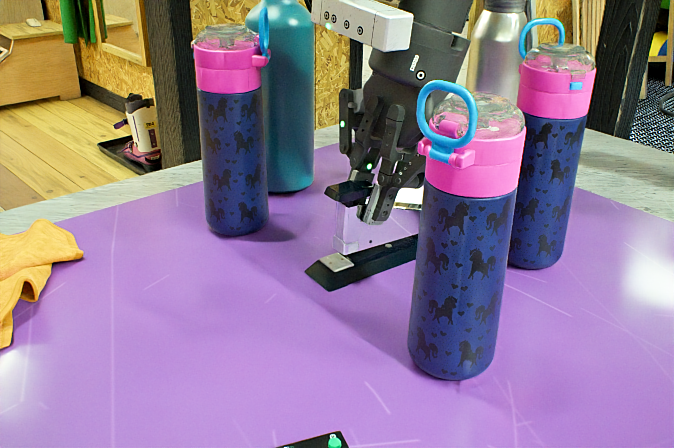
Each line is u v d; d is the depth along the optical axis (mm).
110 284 578
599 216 717
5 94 3238
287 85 686
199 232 667
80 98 3480
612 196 767
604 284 594
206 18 2104
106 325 525
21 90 3281
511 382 474
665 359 501
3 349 496
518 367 489
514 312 552
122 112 3274
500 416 443
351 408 447
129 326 524
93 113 3262
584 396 462
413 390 464
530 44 709
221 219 643
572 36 3802
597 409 451
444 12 504
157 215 698
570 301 568
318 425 433
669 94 3693
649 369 490
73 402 447
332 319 538
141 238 653
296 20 662
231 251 634
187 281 585
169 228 673
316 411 444
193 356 493
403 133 539
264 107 699
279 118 701
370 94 567
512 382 474
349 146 587
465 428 433
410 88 532
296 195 750
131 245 640
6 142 2883
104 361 486
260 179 639
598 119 1712
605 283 595
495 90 722
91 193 747
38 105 3359
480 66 720
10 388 458
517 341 517
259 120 616
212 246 642
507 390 466
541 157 556
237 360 490
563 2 3600
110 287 574
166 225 679
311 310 549
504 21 695
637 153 894
